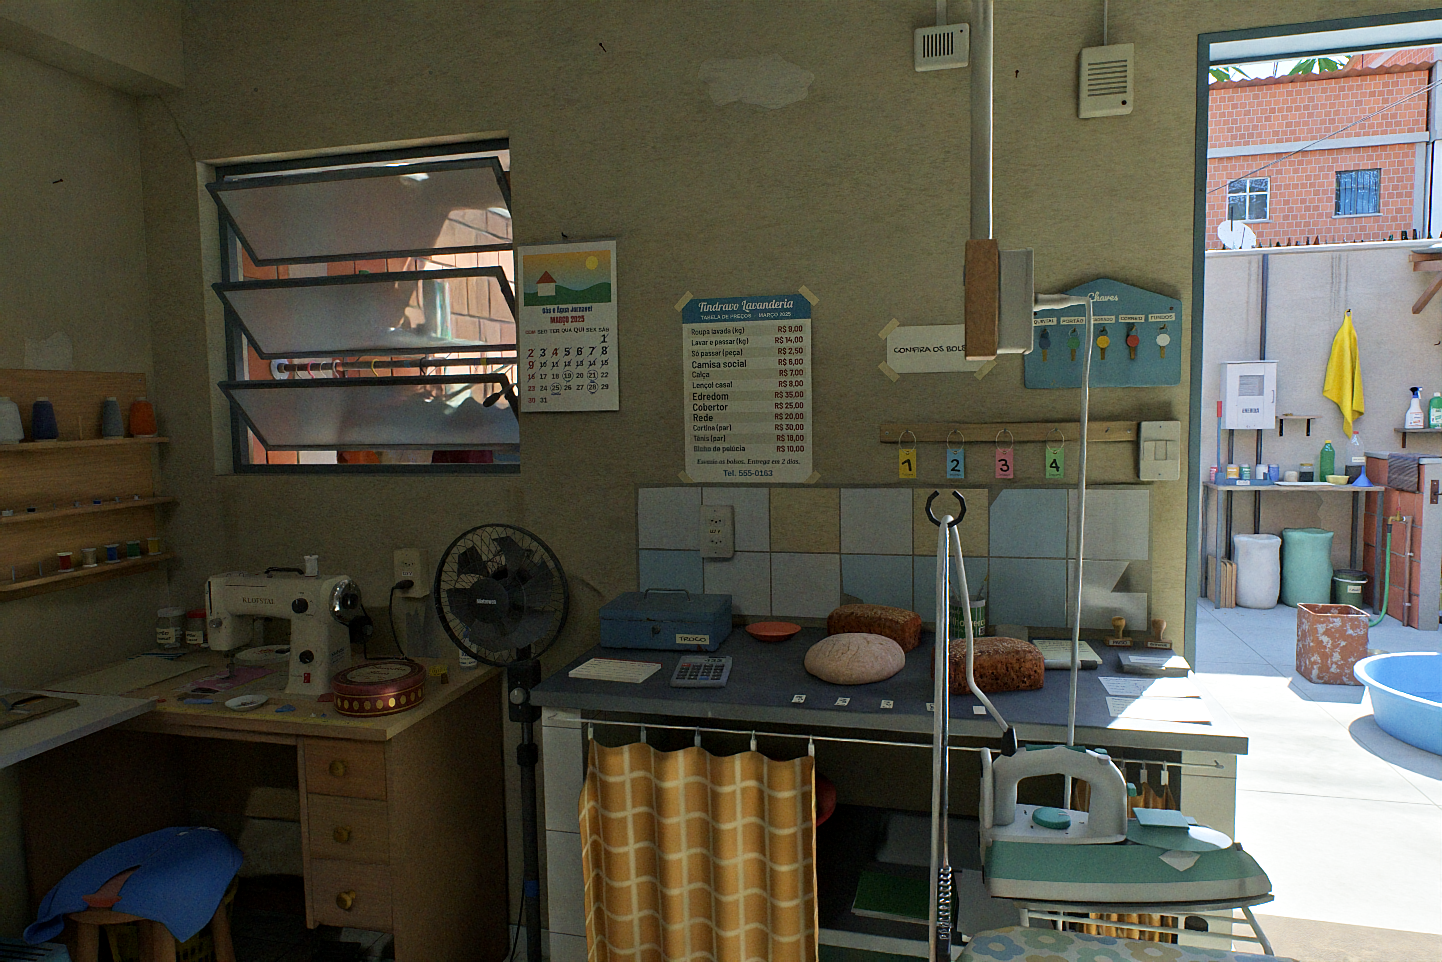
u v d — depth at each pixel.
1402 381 5.967
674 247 2.115
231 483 2.471
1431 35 1.787
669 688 1.666
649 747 1.619
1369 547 5.993
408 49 2.239
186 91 2.405
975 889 1.709
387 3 2.243
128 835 2.377
